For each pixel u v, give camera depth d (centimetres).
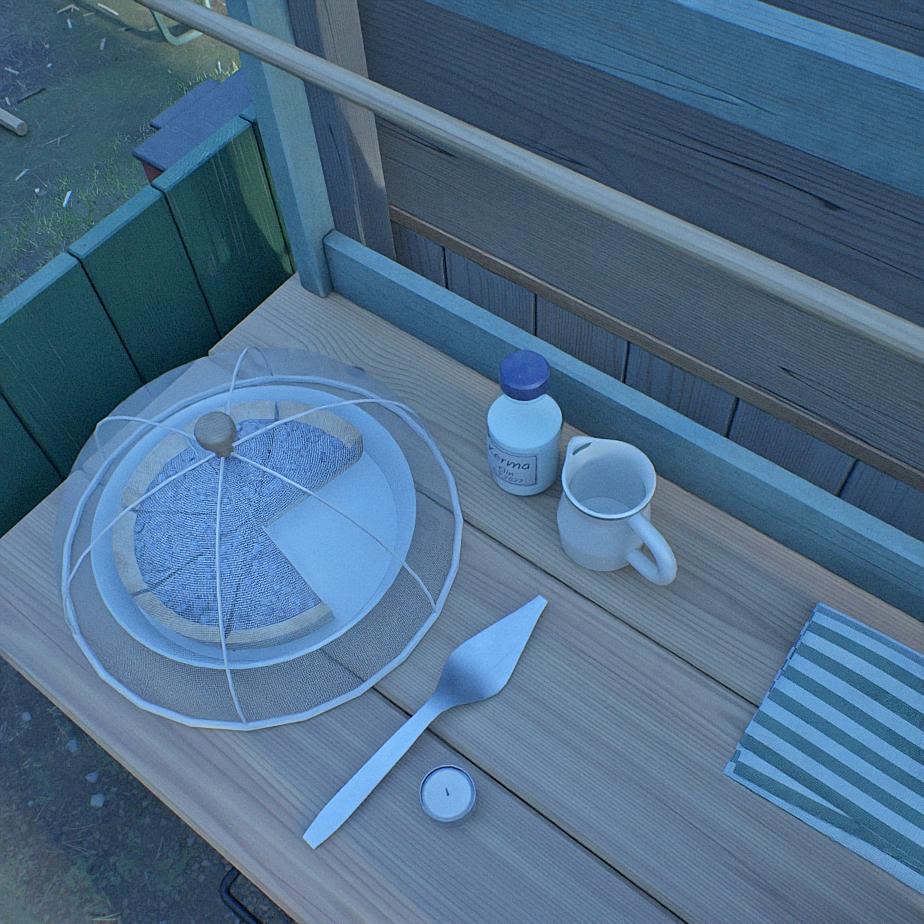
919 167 47.5
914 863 64.7
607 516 70.8
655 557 70.6
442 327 87.4
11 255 225.9
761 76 49.5
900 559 70.0
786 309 77.3
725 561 77.7
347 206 98.3
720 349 85.5
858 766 68.1
